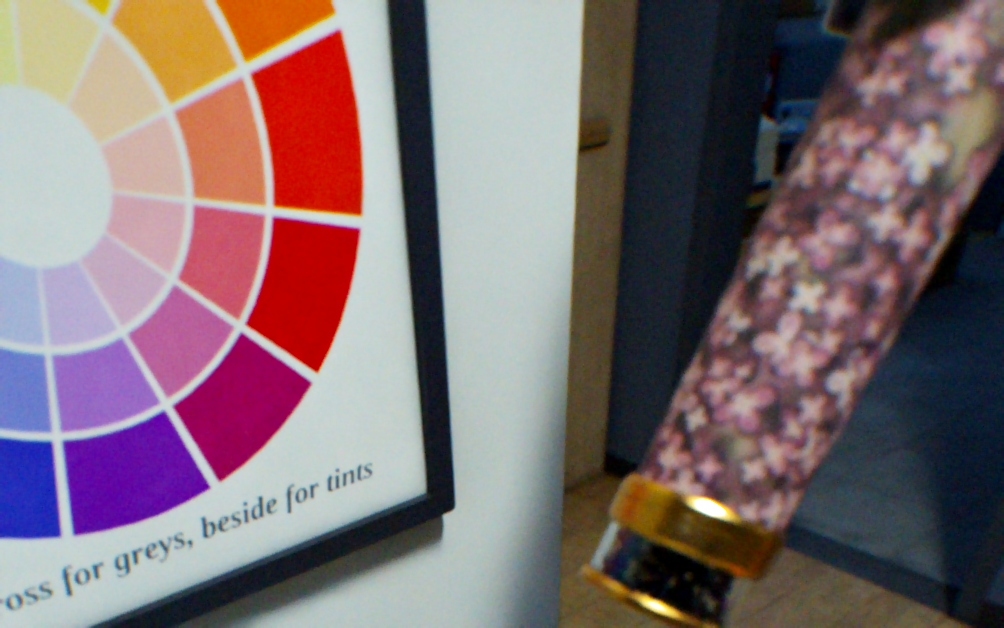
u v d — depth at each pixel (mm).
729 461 222
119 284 281
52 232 262
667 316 2427
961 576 2186
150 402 308
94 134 256
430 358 365
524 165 357
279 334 324
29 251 261
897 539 2370
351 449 372
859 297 206
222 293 303
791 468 222
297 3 270
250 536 364
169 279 290
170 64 258
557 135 359
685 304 2344
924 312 4052
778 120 4260
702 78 2029
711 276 2277
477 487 440
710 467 225
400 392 372
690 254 2261
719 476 224
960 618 2020
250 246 300
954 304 4105
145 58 253
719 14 1928
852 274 205
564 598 2308
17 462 292
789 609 2148
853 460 2814
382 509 401
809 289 209
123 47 249
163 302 293
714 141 2062
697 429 228
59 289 272
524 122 346
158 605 349
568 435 2738
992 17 187
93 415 299
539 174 364
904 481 2652
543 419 443
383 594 440
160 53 255
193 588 358
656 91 2153
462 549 458
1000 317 3867
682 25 2017
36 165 251
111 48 247
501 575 489
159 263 285
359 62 290
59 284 271
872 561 2291
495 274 377
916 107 194
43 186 255
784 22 5813
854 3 231
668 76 2106
